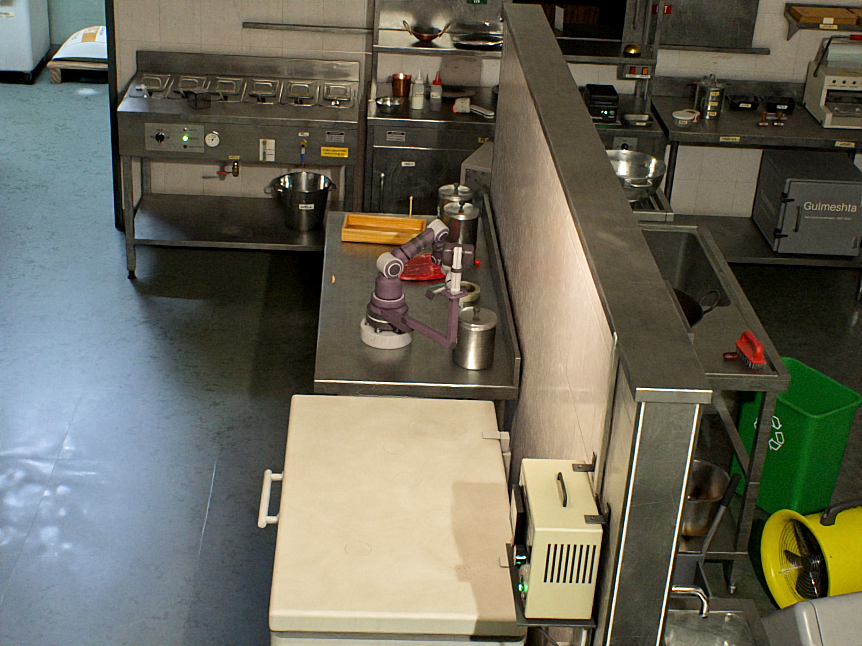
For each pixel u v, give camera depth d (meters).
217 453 5.344
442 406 4.066
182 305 6.469
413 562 3.376
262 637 4.395
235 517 4.972
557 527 2.731
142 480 5.145
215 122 6.323
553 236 3.654
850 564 4.412
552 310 3.624
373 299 4.348
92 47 9.344
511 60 4.797
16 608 4.445
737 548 4.662
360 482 3.677
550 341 3.639
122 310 6.383
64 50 9.349
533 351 3.963
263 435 5.484
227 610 4.504
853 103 6.799
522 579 2.871
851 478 5.477
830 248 6.888
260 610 4.514
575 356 3.234
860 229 6.849
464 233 5.027
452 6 6.772
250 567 4.715
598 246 3.071
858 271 7.342
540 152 3.968
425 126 6.452
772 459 5.118
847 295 7.055
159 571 4.664
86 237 7.096
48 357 5.940
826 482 5.149
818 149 7.236
